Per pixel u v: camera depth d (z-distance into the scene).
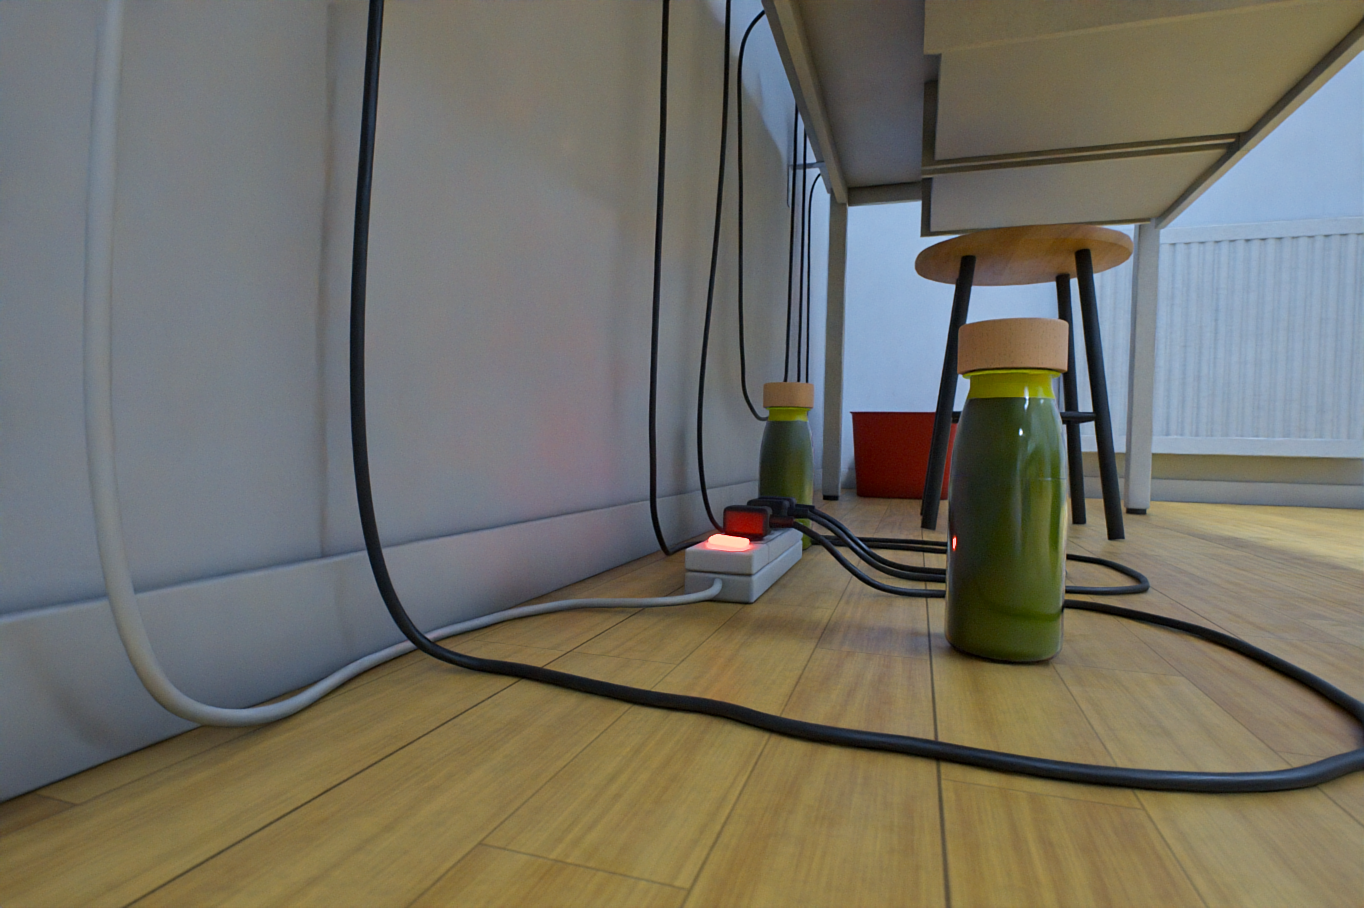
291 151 0.350
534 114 0.565
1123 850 0.227
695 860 0.216
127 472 0.281
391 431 0.422
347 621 0.382
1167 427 1.974
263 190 0.335
